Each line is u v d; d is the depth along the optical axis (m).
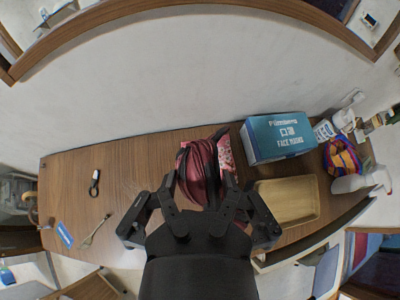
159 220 0.320
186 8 0.112
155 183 0.345
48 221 0.300
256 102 0.327
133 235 0.103
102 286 0.776
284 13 0.099
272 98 0.313
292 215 0.313
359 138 0.364
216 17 0.127
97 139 0.379
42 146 0.321
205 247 0.091
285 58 0.191
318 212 0.294
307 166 0.353
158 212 0.325
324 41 0.135
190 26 0.138
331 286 0.787
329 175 0.342
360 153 0.362
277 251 0.370
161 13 0.114
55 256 0.954
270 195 0.331
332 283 0.802
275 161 0.358
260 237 0.100
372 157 0.355
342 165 0.301
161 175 0.351
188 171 0.165
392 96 0.208
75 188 0.338
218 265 0.058
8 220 0.515
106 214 0.313
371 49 0.085
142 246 0.096
